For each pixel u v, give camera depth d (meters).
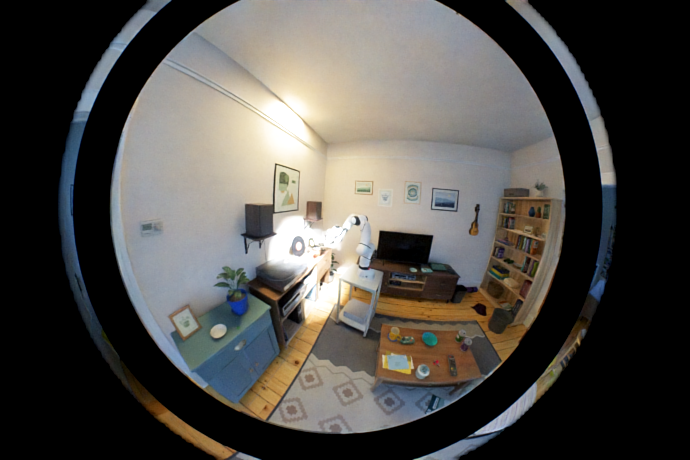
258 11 0.260
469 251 1.688
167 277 0.392
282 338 0.885
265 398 0.396
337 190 2.454
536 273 0.568
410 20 0.316
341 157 2.381
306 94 1.105
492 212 1.514
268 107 1.025
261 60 0.635
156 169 0.353
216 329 0.472
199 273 0.591
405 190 2.040
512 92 0.419
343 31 0.464
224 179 0.772
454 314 1.233
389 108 1.244
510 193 1.199
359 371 0.736
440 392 0.371
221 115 0.647
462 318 1.120
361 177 2.288
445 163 1.783
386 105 1.200
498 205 1.463
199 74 0.392
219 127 0.659
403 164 2.030
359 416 0.330
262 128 1.021
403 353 0.641
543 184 0.689
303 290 1.245
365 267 1.256
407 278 1.720
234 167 0.837
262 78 0.824
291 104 1.258
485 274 1.508
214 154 0.672
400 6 0.247
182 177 0.500
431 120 1.289
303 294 1.267
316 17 0.366
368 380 0.642
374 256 2.135
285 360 0.793
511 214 1.159
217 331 0.464
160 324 0.258
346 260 2.468
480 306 1.190
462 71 0.527
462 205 1.722
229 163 0.792
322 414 0.348
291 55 0.638
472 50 0.330
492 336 0.665
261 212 0.911
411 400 0.390
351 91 1.050
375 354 0.906
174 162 0.442
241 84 0.703
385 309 1.562
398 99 1.070
